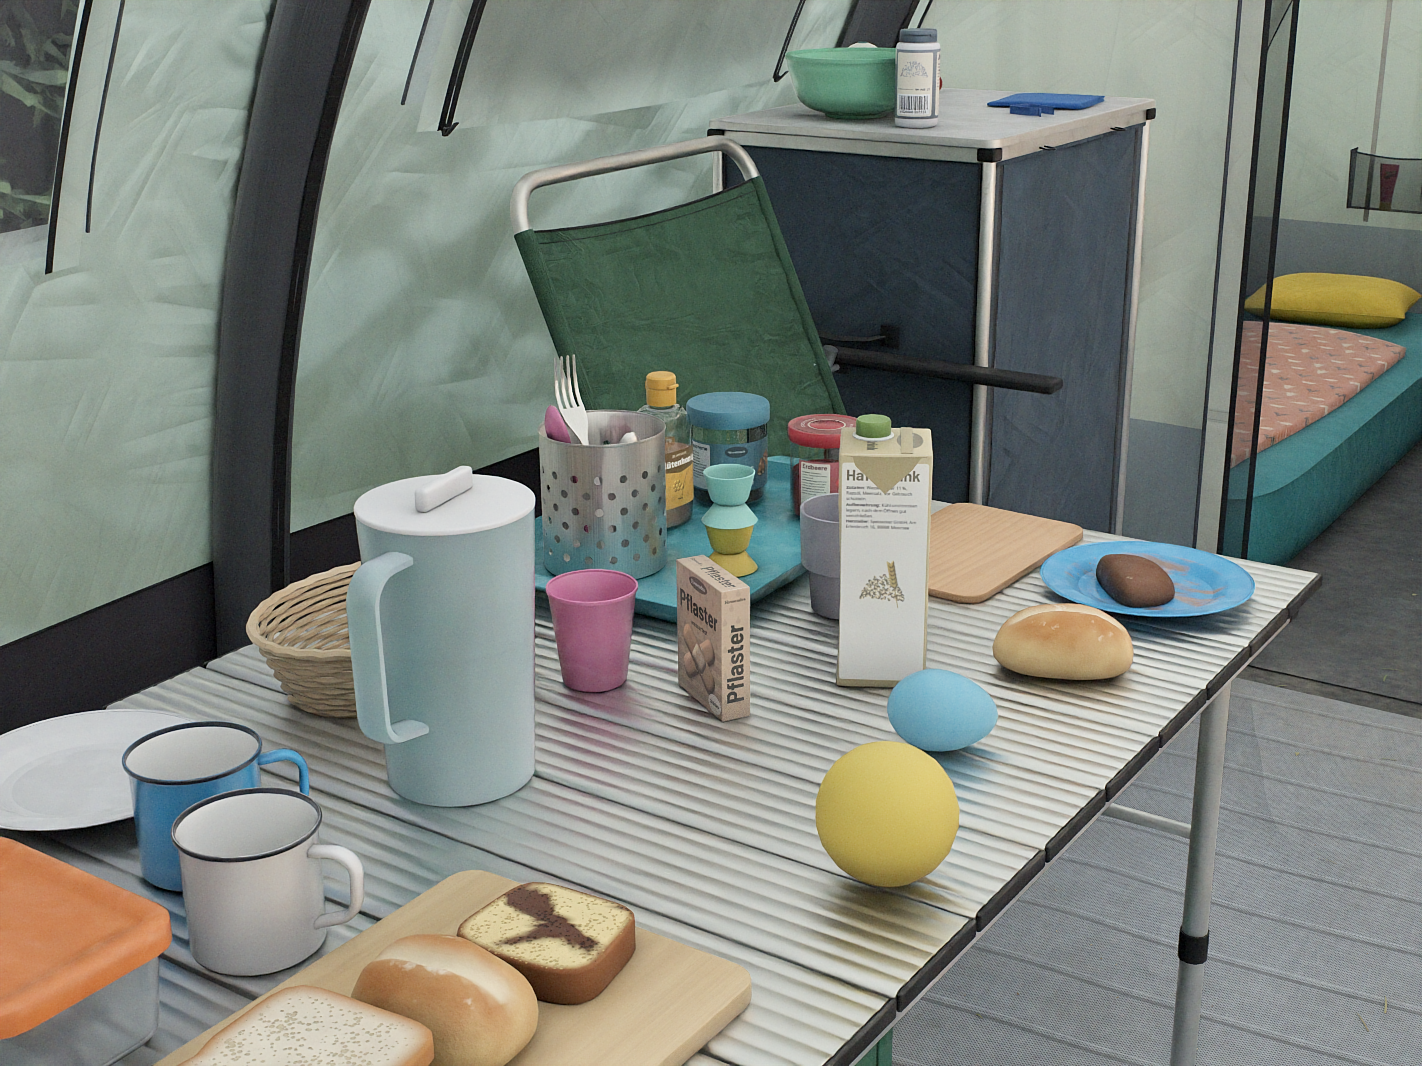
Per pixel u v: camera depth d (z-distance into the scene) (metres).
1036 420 2.753
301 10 2.022
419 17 2.287
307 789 1.162
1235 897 2.443
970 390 2.572
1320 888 2.463
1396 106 4.886
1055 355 2.769
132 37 1.937
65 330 2.085
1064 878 2.493
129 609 2.333
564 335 2.169
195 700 1.396
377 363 2.562
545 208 2.718
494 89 2.441
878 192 2.574
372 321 2.519
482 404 2.787
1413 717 2.972
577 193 2.768
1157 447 3.193
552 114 2.571
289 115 2.090
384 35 2.258
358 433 2.585
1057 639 1.393
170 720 1.323
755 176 2.555
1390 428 4.129
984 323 2.528
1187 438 3.154
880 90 2.621
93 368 2.145
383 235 2.461
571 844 1.176
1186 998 1.766
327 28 2.034
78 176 1.956
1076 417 2.885
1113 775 1.259
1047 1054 2.117
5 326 2.008
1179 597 1.561
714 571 1.352
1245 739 2.900
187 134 2.091
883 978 1.025
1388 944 2.330
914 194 2.541
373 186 2.399
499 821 1.205
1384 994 2.224
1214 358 3.085
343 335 2.487
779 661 1.453
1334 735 2.909
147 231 2.118
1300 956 2.305
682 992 0.990
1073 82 3.095
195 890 1.022
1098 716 1.350
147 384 2.230
